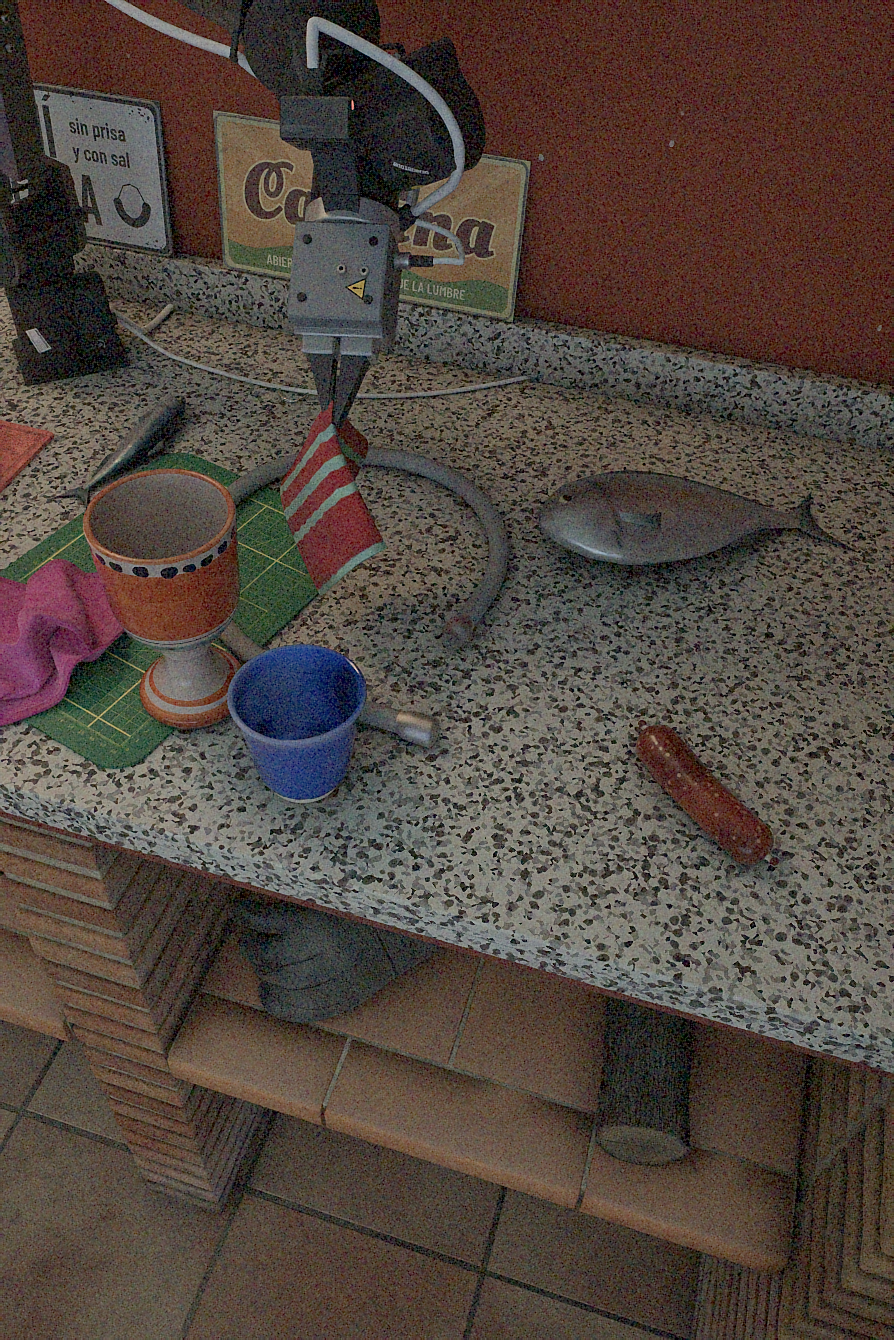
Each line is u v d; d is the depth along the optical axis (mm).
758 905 687
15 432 988
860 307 957
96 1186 1426
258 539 903
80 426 1005
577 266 1007
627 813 731
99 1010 1014
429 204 722
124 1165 1445
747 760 765
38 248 969
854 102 848
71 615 787
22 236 956
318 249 710
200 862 723
